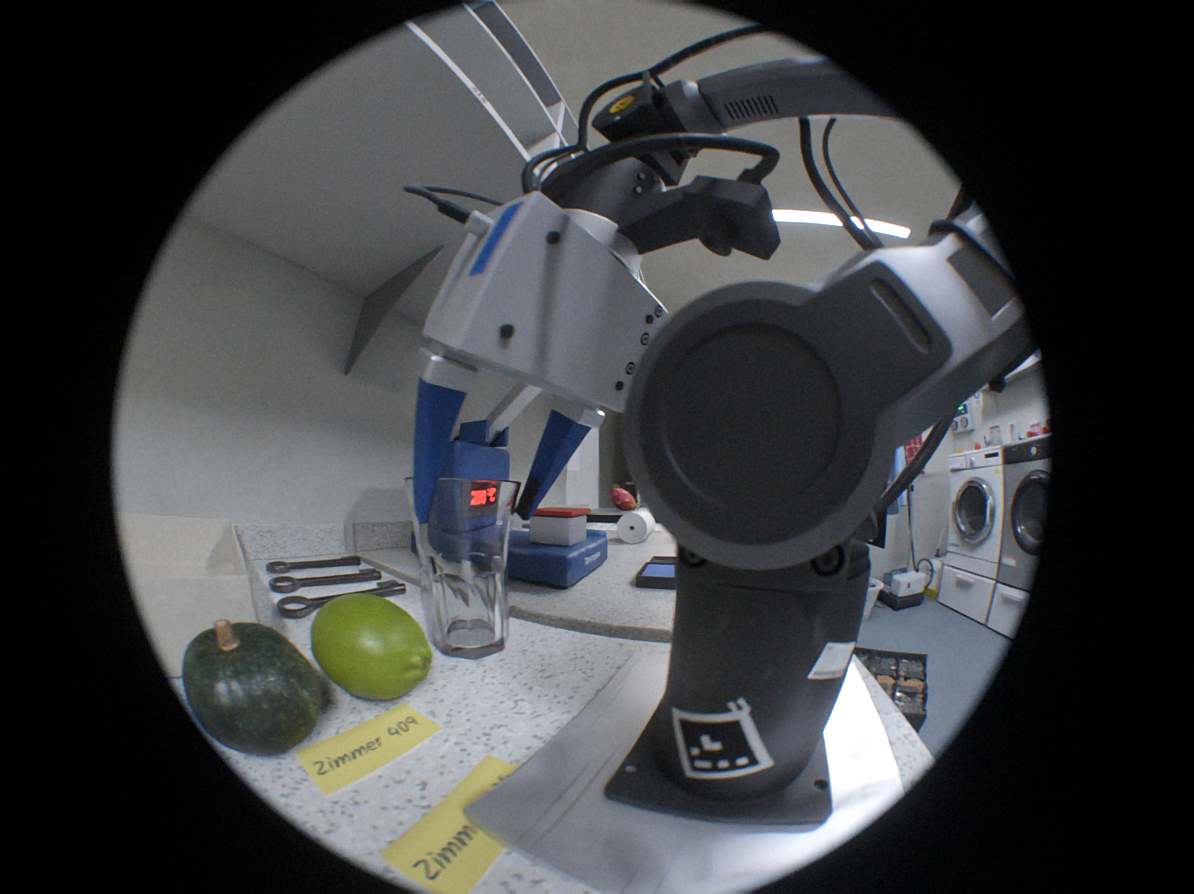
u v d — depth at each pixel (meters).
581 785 0.059
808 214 0.961
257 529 0.233
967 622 0.507
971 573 0.638
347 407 0.403
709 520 0.055
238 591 0.078
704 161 0.869
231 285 0.166
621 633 0.225
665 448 0.064
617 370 0.167
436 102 0.112
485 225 0.103
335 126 0.090
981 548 0.587
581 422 0.190
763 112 0.068
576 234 0.107
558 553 0.331
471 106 0.128
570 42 0.306
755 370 0.051
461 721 0.099
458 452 0.409
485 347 0.109
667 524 0.063
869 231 0.062
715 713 0.053
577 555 0.340
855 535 0.073
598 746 0.081
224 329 0.176
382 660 0.093
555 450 0.198
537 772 0.065
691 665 0.064
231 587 0.074
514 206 0.094
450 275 0.125
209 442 0.175
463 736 0.088
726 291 0.056
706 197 0.082
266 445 0.265
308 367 0.326
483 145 0.179
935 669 0.432
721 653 0.057
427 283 0.409
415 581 0.325
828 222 0.947
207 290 0.129
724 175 0.926
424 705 0.104
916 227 0.608
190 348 0.128
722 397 0.056
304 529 0.307
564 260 0.111
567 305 0.124
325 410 0.363
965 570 0.715
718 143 0.065
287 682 0.051
